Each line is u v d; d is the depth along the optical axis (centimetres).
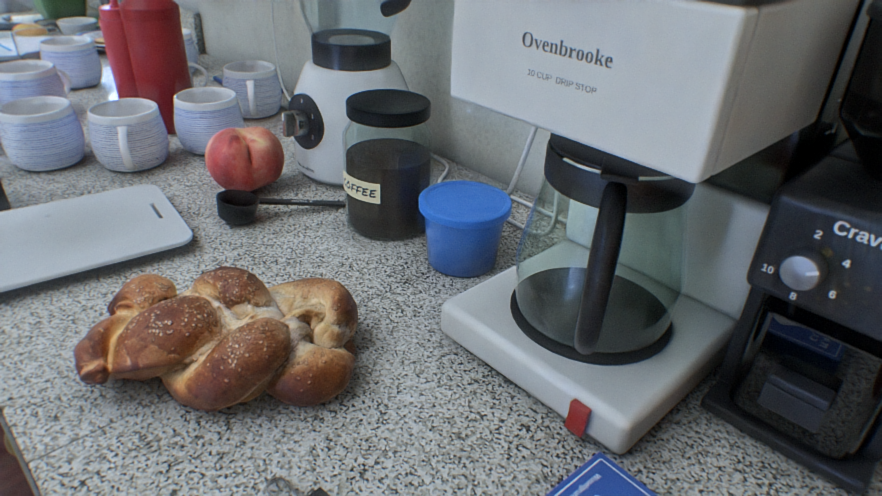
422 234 72.4
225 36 131.0
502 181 86.5
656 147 33.9
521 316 52.1
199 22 136.4
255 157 75.4
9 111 81.9
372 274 64.5
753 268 42.2
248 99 100.8
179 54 91.7
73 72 110.4
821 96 42.0
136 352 44.6
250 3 119.2
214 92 92.1
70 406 46.7
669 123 32.9
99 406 46.8
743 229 50.1
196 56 124.3
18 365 50.2
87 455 42.9
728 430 47.9
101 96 110.1
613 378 46.5
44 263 60.0
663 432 47.4
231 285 49.0
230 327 47.8
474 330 51.7
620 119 35.0
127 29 88.1
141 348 44.5
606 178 38.5
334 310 50.6
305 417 46.9
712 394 49.0
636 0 32.0
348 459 43.7
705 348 50.2
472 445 45.3
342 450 44.3
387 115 63.1
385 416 47.4
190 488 41.0
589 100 36.0
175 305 46.2
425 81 91.0
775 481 43.9
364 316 58.2
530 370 48.0
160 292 50.2
